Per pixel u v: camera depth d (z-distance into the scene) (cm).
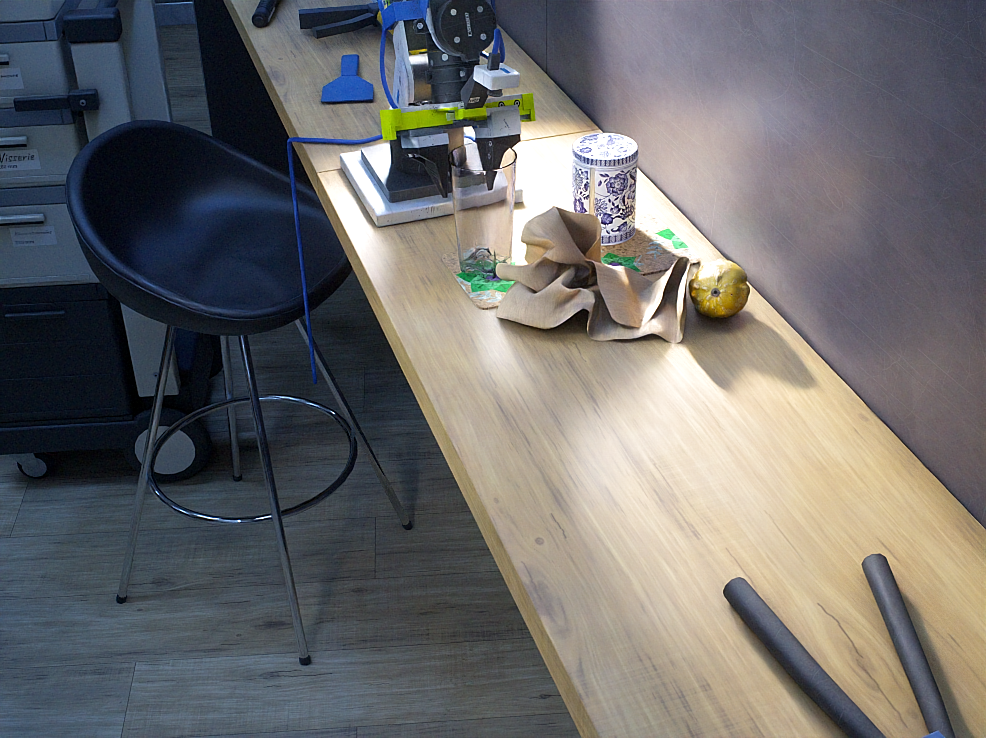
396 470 297.7
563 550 115.6
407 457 301.6
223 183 248.1
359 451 303.7
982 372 113.4
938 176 114.2
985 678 102.2
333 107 197.0
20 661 251.2
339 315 352.7
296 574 270.2
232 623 258.9
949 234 114.2
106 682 246.5
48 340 273.0
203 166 246.5
